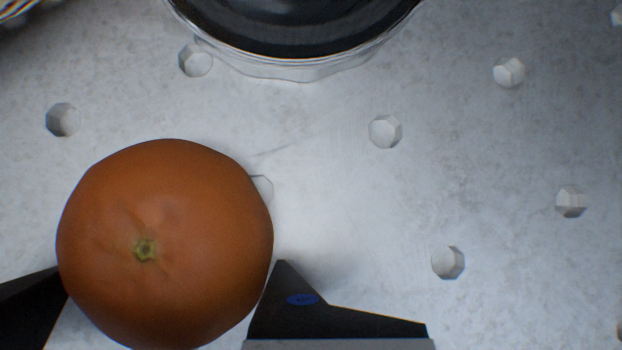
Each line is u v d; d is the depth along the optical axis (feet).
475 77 0.642
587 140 0.644
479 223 0.631
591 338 0.629
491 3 0.648
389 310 0.620
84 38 0.623
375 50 0.592
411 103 0.636
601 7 0.655
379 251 0.624
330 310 0.393
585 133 0.644
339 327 0.362
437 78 0.639
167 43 0.627
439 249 0.667
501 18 0.648
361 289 0.620
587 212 0.638
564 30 0.651
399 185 0.630
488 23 0.647
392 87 0.636
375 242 0.624
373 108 0.634
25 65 0.618
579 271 0.633
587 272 0.634
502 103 0.641
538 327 0.627
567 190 0.673
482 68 0.643
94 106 0.619
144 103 0.621
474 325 0.624
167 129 0.621
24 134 0.613
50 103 0.616
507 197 0.635
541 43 0.648
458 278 0.626
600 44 0.652
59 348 0.600
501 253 0.630
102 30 0.624
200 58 0.667
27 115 0.614
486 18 0.647
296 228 0.621
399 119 0.634
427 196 0.630
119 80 0.622
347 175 0.627
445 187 0.632
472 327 0.624
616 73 0.650
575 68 0.648
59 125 0.652
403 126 0.634
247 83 0.628
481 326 0.624
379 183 0.629
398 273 0.623
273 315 0.386
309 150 0.627
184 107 0.623
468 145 0.636
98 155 0.615
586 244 0.636
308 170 0.626
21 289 0.463
